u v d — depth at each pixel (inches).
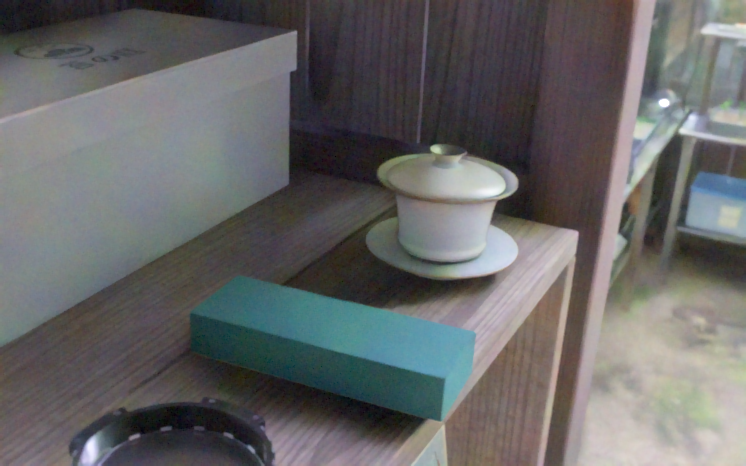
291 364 19.19
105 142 21.84
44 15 30.89
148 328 21.23
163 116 23.43
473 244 23.94
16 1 29.65
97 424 16.04
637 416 128.19
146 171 23.54
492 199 22.73
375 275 24.42
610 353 144.43
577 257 29.10
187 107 24.28
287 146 30.01
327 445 17.37
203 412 16.79
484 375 30.43
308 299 20.62
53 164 20.40
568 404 31.15
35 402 18.22
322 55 33.44
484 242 24.40
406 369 18.04
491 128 31.20
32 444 16.93
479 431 31.34
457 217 23.22
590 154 27.70
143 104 22.59
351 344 18.83
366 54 32.54
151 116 22.98
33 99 19.93
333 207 28.87
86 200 21.68
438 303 23.05
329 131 33.65
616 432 124.45
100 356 19.98
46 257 20.85
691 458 119.36
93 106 20.95
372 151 32.44
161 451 16.29
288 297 20.67
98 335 20.82
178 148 24.59
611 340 148.46
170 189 24.67
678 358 143.85
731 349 147.01
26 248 20.20
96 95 20.96
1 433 17.19
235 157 27.28
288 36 28.24
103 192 22.18
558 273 26.57
